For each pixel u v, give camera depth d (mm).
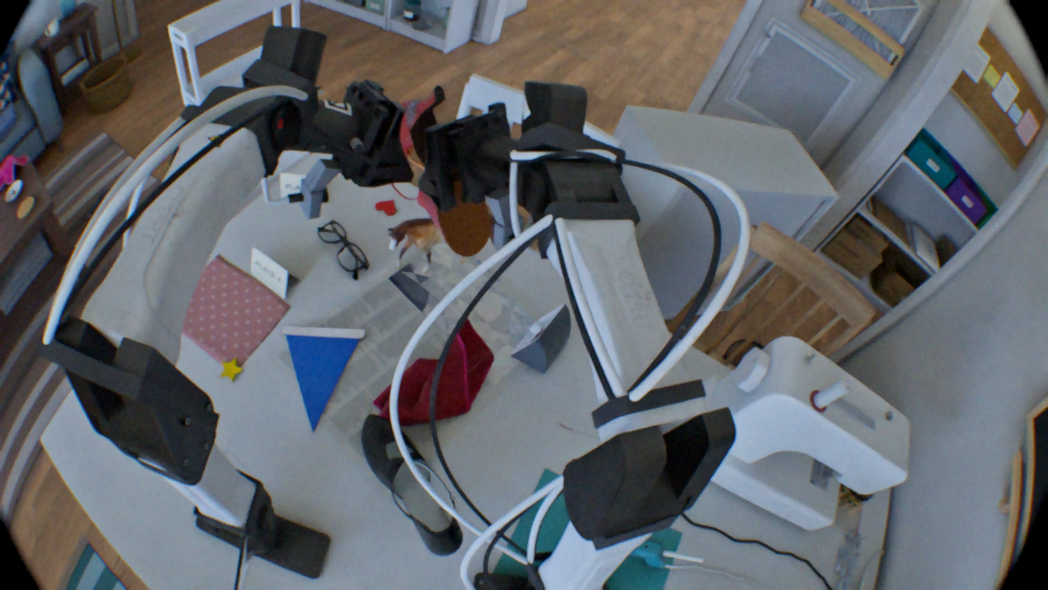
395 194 937
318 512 580
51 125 1398
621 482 267
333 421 660
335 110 432
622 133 1357
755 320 2000
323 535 554
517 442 712
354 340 739
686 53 3587
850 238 2163
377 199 919
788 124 2252
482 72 2608
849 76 1871
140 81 2008
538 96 414
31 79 1098
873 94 1865
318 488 599
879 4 1487
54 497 866
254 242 796
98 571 810
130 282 226
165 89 2005
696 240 1424
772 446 624
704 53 3721
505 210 538
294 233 829
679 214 1276
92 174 1584
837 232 2202
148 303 226
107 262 1395
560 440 730
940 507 622
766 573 655
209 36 1014
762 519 714
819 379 568
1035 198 594
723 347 1868
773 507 695
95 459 498
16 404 945
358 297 788
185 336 663
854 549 701
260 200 852
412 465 445
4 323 960
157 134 1814
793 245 948
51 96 1308
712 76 2306
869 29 1591
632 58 3214
